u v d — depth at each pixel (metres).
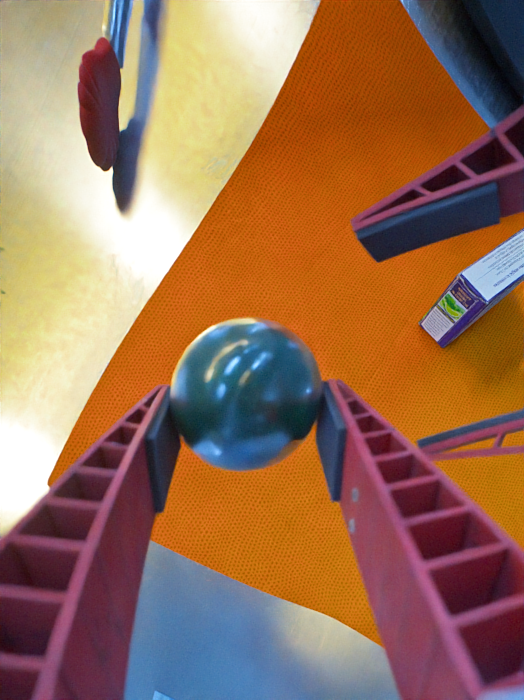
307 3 0.241
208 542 0.273
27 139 0.199
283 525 0.291
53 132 0.203
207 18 0.222
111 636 0.054
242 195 0.239
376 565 0.073
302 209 0.256
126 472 0.062
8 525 0.217
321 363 0.284
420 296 0.302
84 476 0.060
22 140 0.199
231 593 0.284
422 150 0.281
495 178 0.074
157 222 0.224
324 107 0.250
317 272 0.269
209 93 0.226
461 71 0.284
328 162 0.257
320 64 0.246
